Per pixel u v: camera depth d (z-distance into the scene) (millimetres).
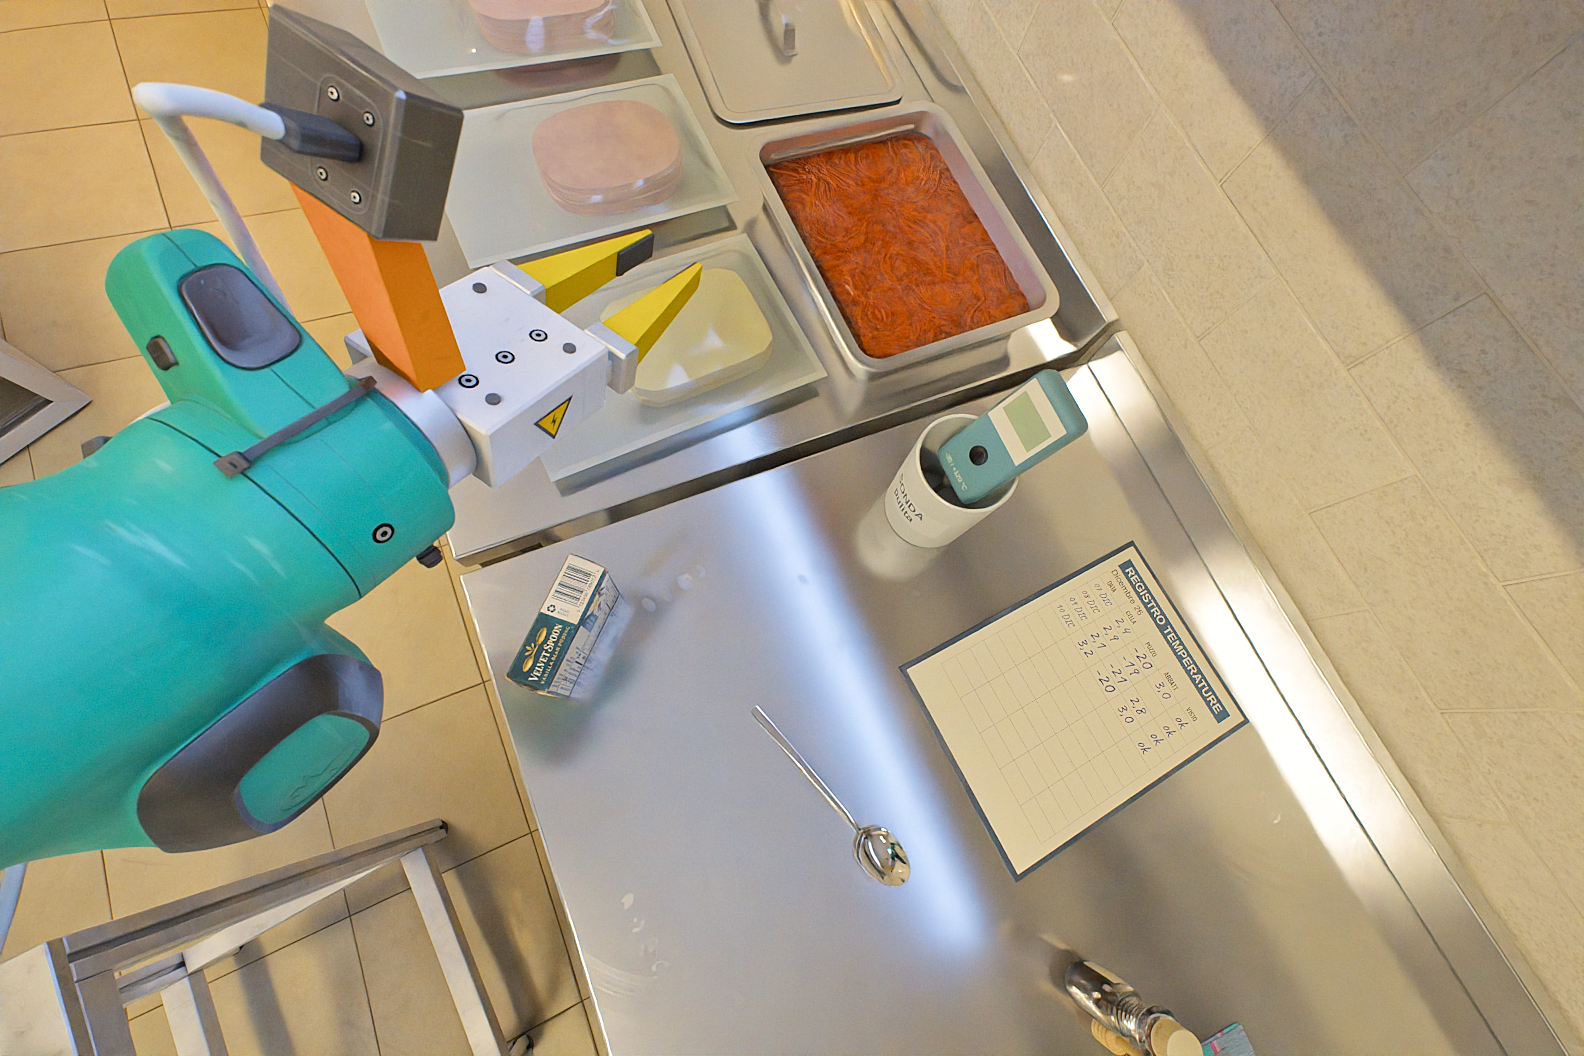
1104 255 739
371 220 190
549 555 619
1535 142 416
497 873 1301
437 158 194
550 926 1289
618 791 569
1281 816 661
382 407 251
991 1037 560
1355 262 520
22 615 176
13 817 184
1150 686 675
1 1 1687
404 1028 1210
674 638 615
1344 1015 615
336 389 230
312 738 257
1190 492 715
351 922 1243
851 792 600
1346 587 620
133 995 988
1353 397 556
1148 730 661
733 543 652
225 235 1600
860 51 882
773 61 851
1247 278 601
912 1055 547
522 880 1304
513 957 1265
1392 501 557
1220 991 602
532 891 1302
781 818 584
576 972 1274
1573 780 519
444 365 262
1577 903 549
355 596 249
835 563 663
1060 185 761
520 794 1348
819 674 627
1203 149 597
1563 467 456
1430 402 509
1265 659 704
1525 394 459
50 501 192
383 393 254
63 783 189
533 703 579
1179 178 626
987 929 585
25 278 1496
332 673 257
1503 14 411
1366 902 650
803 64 858
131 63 1694
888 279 734
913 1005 558
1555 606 487
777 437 694
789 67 853
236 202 1630
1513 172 429
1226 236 605
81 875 1204
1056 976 583
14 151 1577
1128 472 753
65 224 1546
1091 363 783
